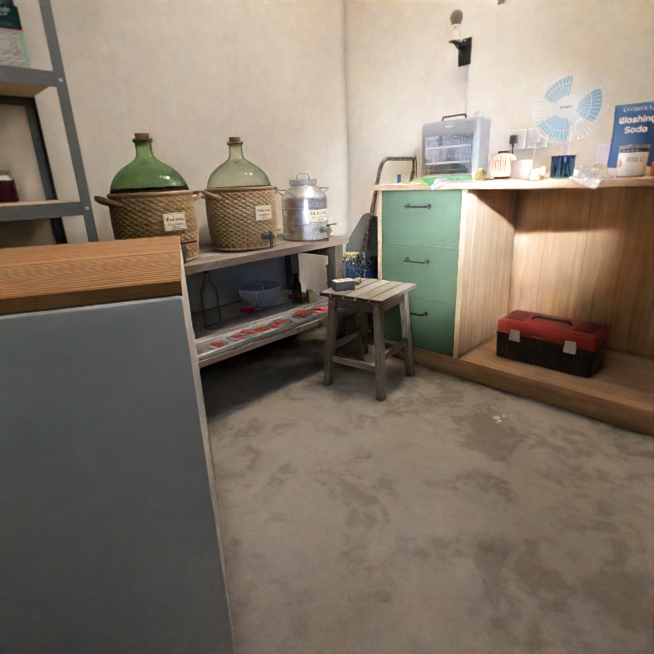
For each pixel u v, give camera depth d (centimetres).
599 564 104.8
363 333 216.9
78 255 91.0
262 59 224.2
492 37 204.5
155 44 185.9
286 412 179.3
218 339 179.3
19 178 160.9
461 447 151.7
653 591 97.6
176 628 78.9
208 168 214.2
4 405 59.0
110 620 74.0
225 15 205.6
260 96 227.5
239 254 187.2
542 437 155.4
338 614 95.4
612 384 169.5
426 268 198.5
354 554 110.4
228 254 188.4
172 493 70.8
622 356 194.1
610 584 99.6
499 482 133.8
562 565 104.9
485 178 177.0
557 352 180.2
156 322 62.2
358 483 135.9
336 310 191.8
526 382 178.6
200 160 210.4
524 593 98.4
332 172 275.3
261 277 250.6
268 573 106.0
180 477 70.4
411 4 227.6
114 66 176.3
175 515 72.2
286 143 245.2
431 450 150.7
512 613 94.0
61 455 63.4
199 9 196.4
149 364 63.6
